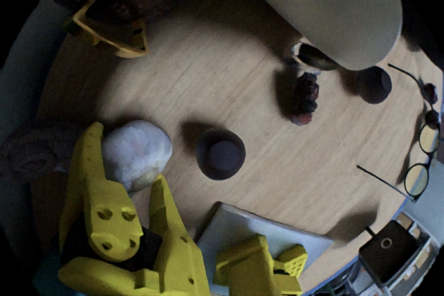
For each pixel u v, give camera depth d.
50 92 0.111
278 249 0.152
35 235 0.191
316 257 0.161
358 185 0.144
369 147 0.133
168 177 0.137
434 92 0.082
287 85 0.119
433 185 0.887
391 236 0.114
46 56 0.101
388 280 0.071
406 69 0.106
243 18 0.104
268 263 0.100
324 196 0.145
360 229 0.164
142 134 0.088
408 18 0.053
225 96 0.121
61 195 0.145
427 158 0.142
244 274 0.103
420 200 1.042
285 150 0.132
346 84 0.117
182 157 0.133
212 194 0.142
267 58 0.113
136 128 0.087
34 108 0.114
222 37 0.109
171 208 0.098
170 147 0.109
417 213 0.998
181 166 0.135
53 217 0.159
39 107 0.114
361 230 0.165
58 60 0.102
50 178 0.139
